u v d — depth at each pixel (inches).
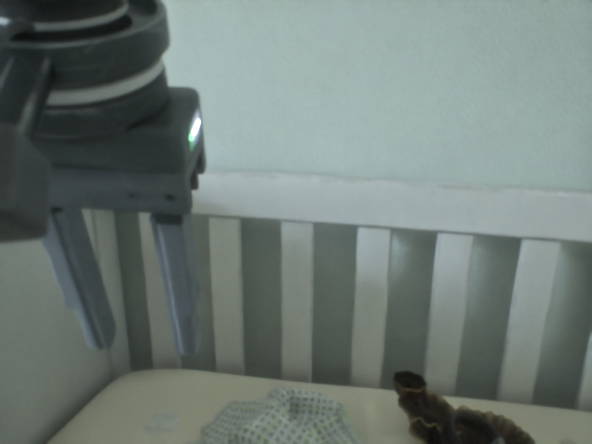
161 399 26.12
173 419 24.75
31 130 5.55
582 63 23.08
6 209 4.59
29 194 4.98
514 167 25.04
